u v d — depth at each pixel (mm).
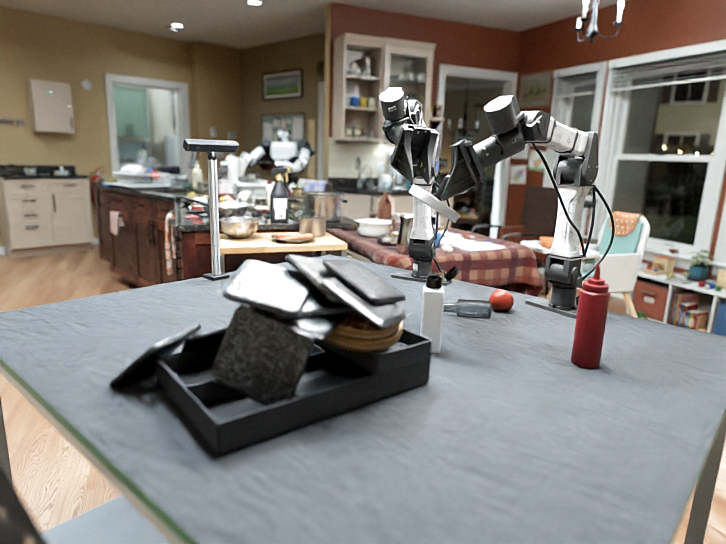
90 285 4746
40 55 5891
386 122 1288
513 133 1093
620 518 596
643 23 4516
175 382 801
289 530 561
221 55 7330
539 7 4969
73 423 762
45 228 5870
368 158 5523
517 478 665
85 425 757
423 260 1675
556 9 5017
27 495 1893
